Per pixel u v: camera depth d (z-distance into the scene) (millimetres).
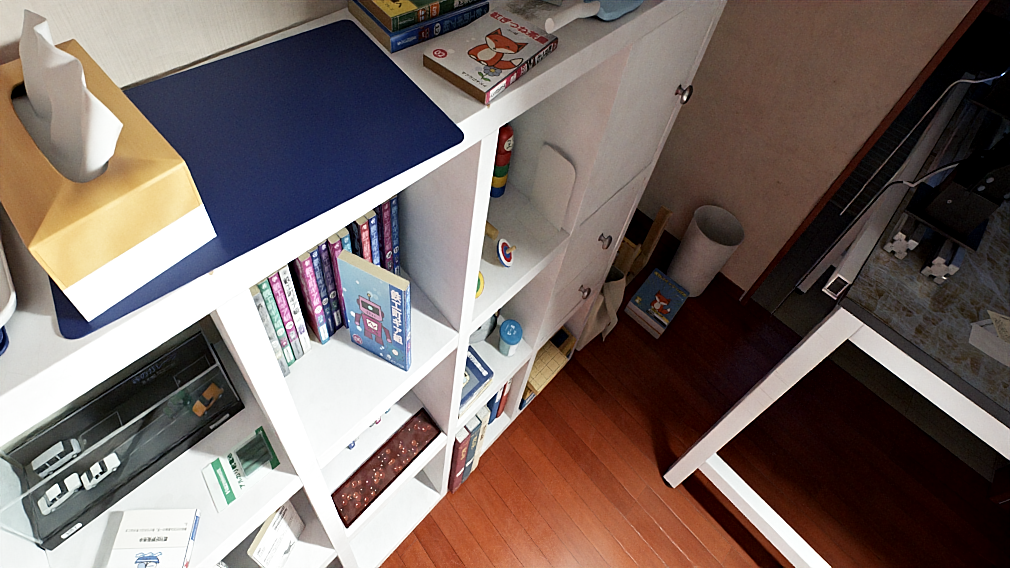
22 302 346
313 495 751
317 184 432
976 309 867
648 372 1774
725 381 1770
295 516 941
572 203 935
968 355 808
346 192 428
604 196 1008
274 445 701
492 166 597
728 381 1771
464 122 504
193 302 375
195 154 446
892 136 2733
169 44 517
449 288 782
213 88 508
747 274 1916
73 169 355
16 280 357
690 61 934
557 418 1652
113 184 320
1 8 410
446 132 486
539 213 1006
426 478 1476
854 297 867
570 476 1541
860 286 883
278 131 472
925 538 1490
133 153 339
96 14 458
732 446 1628
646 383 1748
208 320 754
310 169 443
